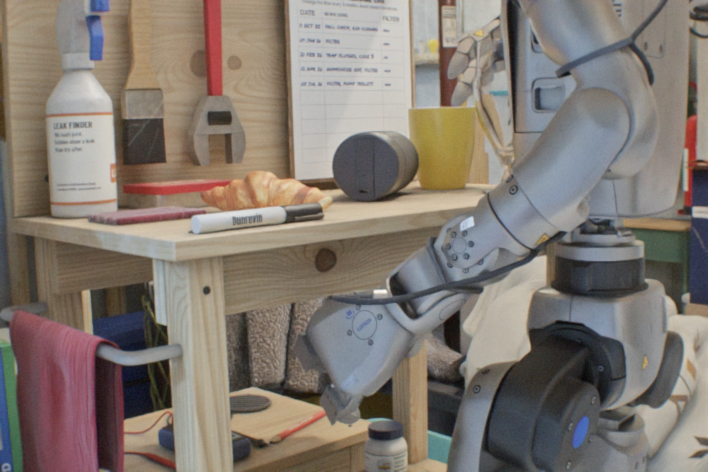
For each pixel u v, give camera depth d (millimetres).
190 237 772
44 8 1003
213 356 808
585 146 683
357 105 1281
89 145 957
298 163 1221
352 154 1059
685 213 3538
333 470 1451
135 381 2857
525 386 816
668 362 983
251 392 1697
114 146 1075
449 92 3405
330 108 1250
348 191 1065
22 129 999
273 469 1346
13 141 993
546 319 885
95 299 3769
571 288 887
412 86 1350
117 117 1074
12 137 992
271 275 891
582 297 866
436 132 1197
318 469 1428
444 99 3414
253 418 1545
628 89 681
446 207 976
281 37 1220
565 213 701
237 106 1184
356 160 1057
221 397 817
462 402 850
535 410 801
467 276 745
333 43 1245
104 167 971
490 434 826
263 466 1333
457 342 2422
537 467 821
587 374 855
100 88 975
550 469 806
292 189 958
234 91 1179
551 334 887
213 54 1118
